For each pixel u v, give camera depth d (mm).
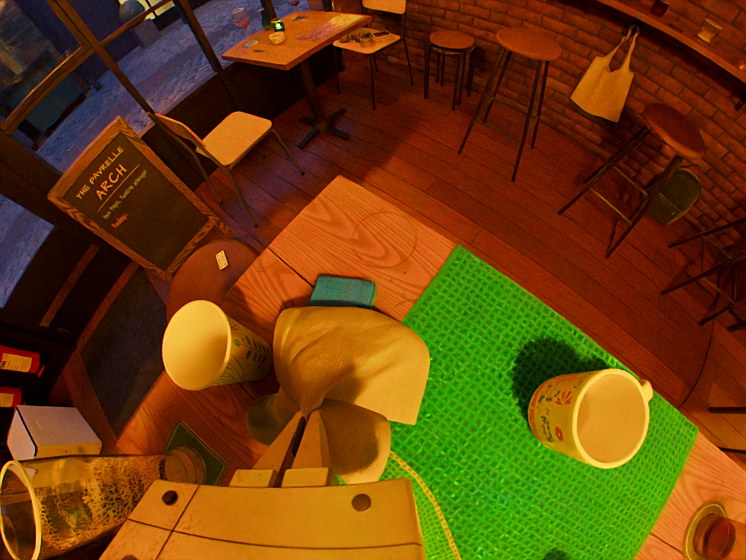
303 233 366
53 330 1255
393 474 251
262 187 1709
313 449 116
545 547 204
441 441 263
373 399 283
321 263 348
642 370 1097
